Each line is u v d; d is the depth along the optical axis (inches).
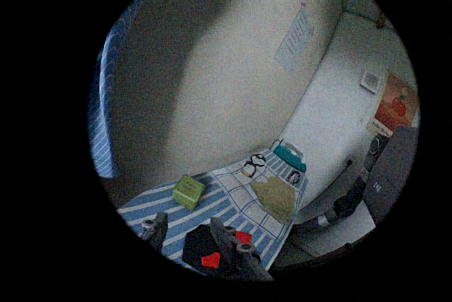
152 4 3.44
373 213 5.03
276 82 19.76
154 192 7.91
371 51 22.02
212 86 11.29
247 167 20.58
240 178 17.20
